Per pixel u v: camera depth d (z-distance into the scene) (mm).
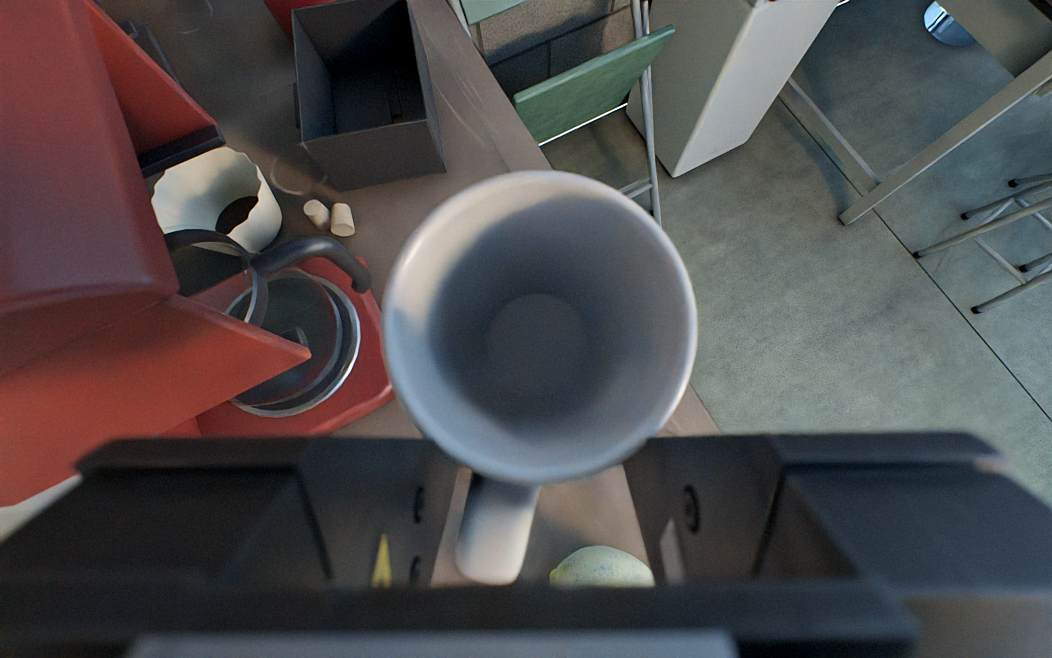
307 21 469
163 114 269
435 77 538
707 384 1330
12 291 125
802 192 1501
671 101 1309
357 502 63
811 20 1059
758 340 1364
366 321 418
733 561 60
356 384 402
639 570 341
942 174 1512
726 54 1040
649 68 1129
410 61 537
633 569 338
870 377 1329
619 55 905
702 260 1438
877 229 1460
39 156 144
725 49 1035
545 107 983
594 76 944
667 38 938
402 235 481
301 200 494
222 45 555
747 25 958
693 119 1258
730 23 988
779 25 1012
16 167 140
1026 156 1527
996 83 1611
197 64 548
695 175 1524
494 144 511
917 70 1631
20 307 126
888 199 1489
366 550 66
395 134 426
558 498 406
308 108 443
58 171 145
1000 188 1495
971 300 1390
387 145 438
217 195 481
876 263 1428
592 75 933
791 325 1376
